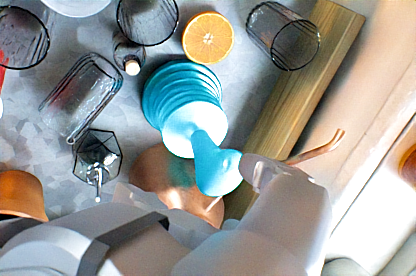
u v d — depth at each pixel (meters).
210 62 0.497
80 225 0.112
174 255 0.124
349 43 0.467
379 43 0.474
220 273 0.103
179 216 0.186
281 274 0.116
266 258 0.121
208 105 0.444
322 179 0.517
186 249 0.131
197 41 0.478
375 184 0.447
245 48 0.536
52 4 0.344
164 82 0.489
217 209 0.519
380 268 0.554
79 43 0.472
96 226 0.114
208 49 0.487
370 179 0.443
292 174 0.230
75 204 0.603
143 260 0.112
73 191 0.588
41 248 0.106
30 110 0.502
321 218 0.166
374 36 0.484
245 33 0.524
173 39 0.501
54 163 0.553
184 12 0.486
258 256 0.120
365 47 0.494
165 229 0.135
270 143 0.556
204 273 0.103
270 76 0.571
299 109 0.509
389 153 0.427
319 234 0.159
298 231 0.155
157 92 0.493
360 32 0.508
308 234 0.155
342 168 0.453
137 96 0.531
